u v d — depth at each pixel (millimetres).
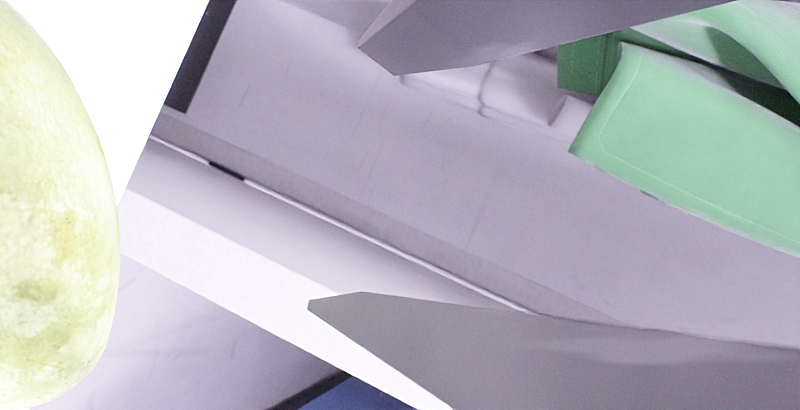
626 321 1243
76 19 232
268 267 423
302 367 3726
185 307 2107
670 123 538
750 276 1203
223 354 2565
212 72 1477
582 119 909
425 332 71
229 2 1476
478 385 61
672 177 546
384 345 77
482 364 62
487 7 99
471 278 1302
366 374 402
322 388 4214
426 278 964
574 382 52
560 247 1281
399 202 1358
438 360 68
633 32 621
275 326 417
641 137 547
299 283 417
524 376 57
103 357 1783
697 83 528
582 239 1273
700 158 536
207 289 430
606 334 51
